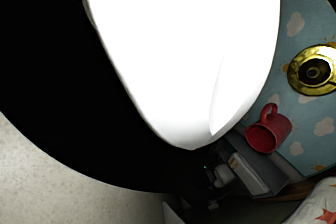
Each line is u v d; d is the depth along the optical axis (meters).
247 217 0.104
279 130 0.080
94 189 0.079
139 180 1.564
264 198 0.107
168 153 2.041
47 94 0.488
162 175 1.564
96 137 1.221
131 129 2.774
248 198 0.219
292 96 0.066
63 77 0.723
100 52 1.786
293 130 0.071
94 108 1.356
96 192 0.079
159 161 1.902
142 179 1.574
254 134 0.151
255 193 0.135
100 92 1.638
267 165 0.136
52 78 0.546
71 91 0.872
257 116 0.166
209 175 0.687
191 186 1.211
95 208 0.062
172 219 0.203
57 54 0.566
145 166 1.869
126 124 2.535
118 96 2.503
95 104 1.406
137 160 2.094
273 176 0.105
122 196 0.122
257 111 0.162
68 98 0.809
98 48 1.688
